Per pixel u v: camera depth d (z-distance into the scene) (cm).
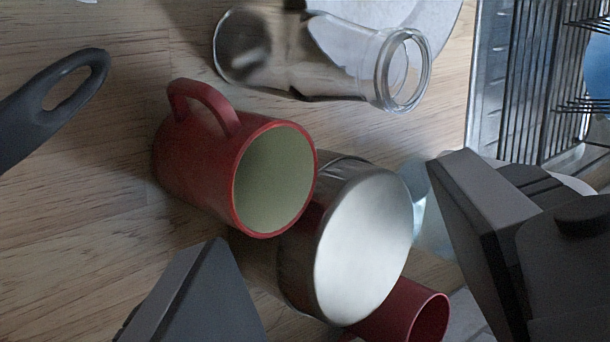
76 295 42.7
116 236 43.8
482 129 81.4
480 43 73.8
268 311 58.1
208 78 46.3
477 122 78.5
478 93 76.8
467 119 76.5
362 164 49.1
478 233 5.9
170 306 7.2
